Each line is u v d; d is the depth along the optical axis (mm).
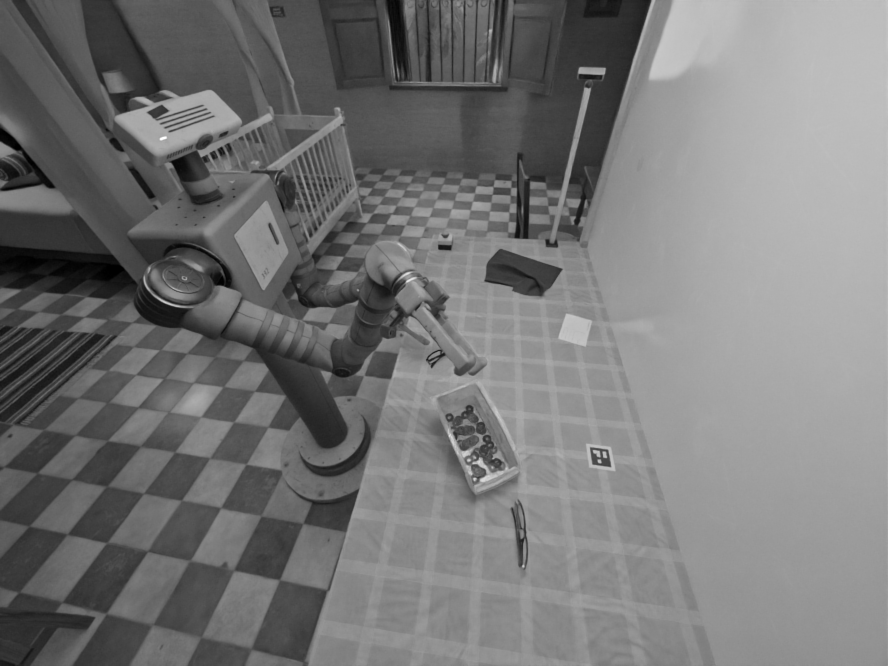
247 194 795
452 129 3869
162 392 1954
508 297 1416
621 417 1016
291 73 3731
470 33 4534
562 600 717
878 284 426
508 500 858
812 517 486
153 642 1201
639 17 2986
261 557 1375
